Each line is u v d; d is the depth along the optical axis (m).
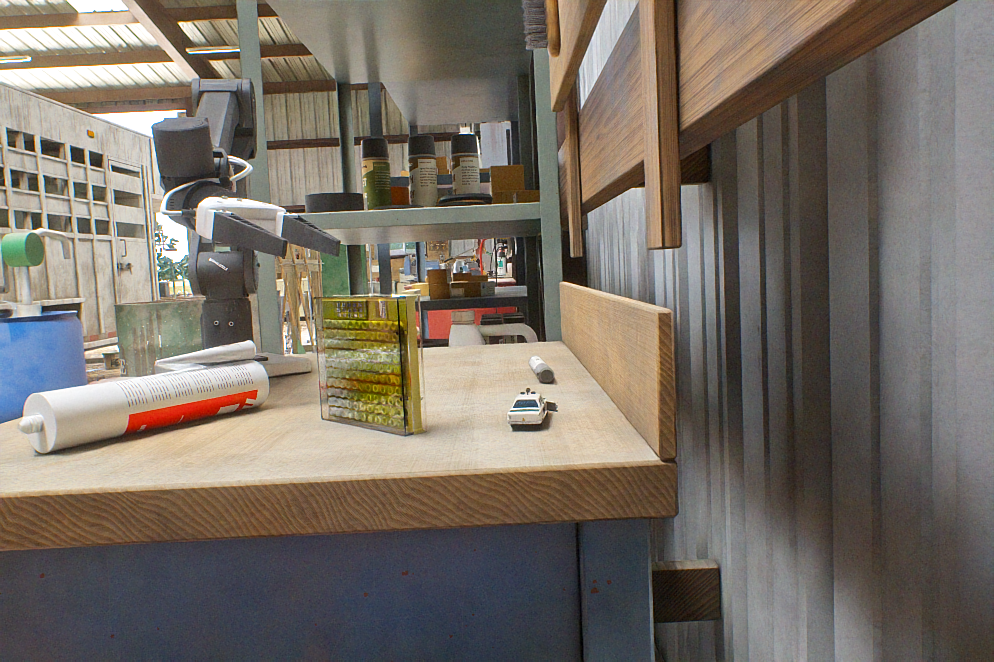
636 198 1.925
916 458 0.658
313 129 17.500
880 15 0.300
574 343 1.131
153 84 17.206
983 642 0.600
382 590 0.580
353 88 17.335
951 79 0.582
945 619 0.626
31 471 0.592
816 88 0.864
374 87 2.294
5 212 8.810
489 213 1.416
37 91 17.212
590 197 1.135
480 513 0.537
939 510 0.636
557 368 1.023
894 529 0.702
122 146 8.220
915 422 0.657
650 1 0.573
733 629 1.241
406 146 17.547
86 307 7.352
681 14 0.550
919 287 0.641
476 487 0.536
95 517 0.536
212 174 0.912
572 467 0.536
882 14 0.299
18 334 2.587
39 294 6.609
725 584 1.284
